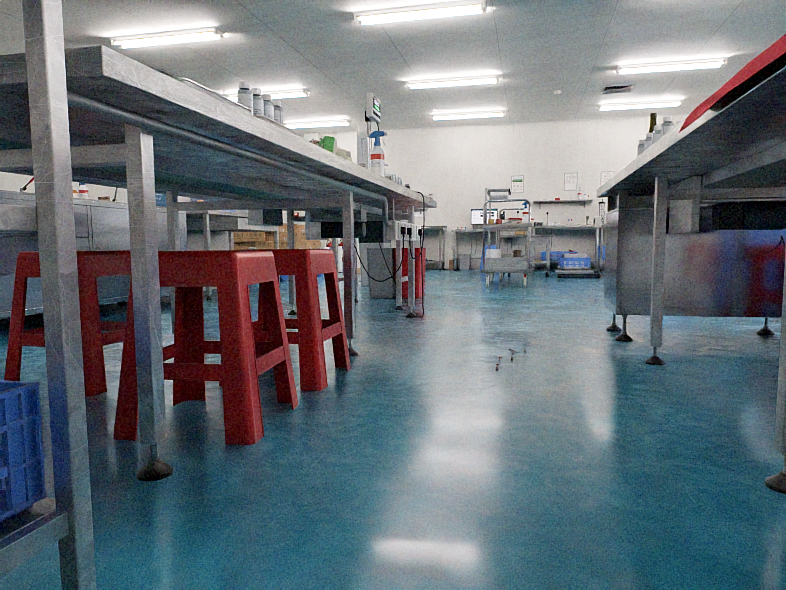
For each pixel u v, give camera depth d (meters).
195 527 0.970
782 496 1.072
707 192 2.155
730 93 1.070
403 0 5.365
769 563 0.848
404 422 1.538
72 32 6.099
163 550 0.898
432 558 0.869
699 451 1.307
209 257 1.389
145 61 7.068
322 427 1.500
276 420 1.564
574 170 10.603
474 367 2.221
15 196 3.144
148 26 5.949
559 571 0.832
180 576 0.826
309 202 2.464
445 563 0.855
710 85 8.334
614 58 7.088
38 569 0.847
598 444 1.358
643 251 2.717
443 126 11.047
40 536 0.685
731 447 1.331
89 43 6.431
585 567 0.842
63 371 0.707
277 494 1.097
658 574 0.822
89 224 3.676
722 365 2.224
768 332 2.949
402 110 9.734
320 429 1.484
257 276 1.501
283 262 1.905
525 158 10.780
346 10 5.583
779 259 2.591
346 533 0.946
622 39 6.432
